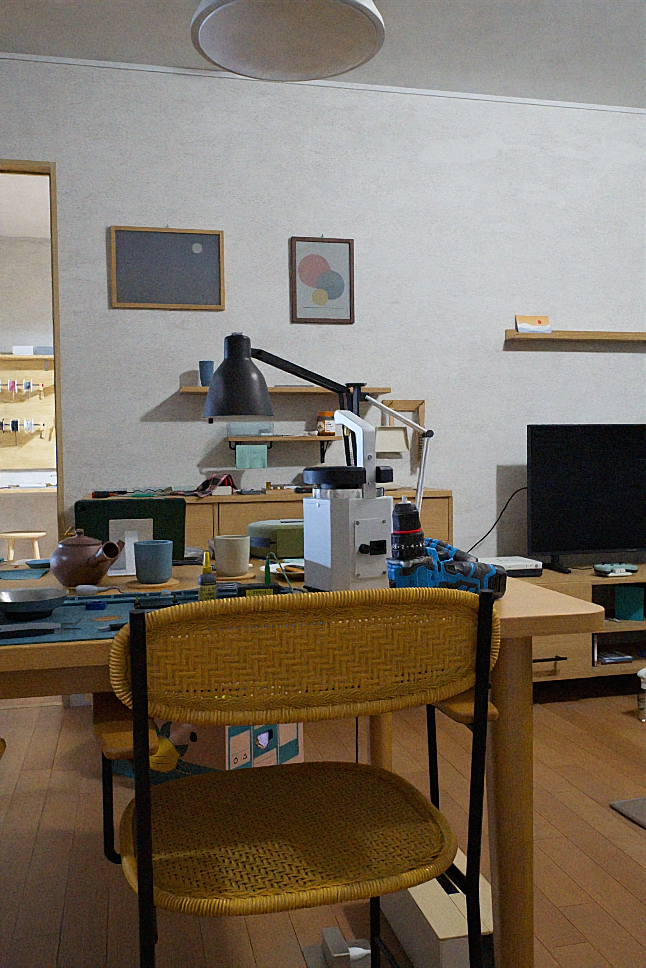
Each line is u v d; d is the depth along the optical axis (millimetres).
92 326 3187
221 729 2293
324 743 2769
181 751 2373
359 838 1145
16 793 2392
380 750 1916
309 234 3363
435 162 3471
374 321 3434
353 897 1006
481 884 1599
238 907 977
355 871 1056
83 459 3195
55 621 1138
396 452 3473
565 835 2087
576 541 3413
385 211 3430
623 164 3663
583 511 3416
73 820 2210
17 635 1038
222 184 3279
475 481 3556
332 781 1347
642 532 3479
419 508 1919
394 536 1189
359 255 3411
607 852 1997
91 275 3180
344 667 974
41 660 1006
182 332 3263
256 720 950
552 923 1701
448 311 3504
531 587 1384
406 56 3155
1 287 5670
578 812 2218
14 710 3173
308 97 3344
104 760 1162
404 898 1604
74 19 2856
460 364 3524
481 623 1023
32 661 1003
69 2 2748
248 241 3309
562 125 3593
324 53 1427
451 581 1222
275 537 1780
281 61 1453
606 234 3656
